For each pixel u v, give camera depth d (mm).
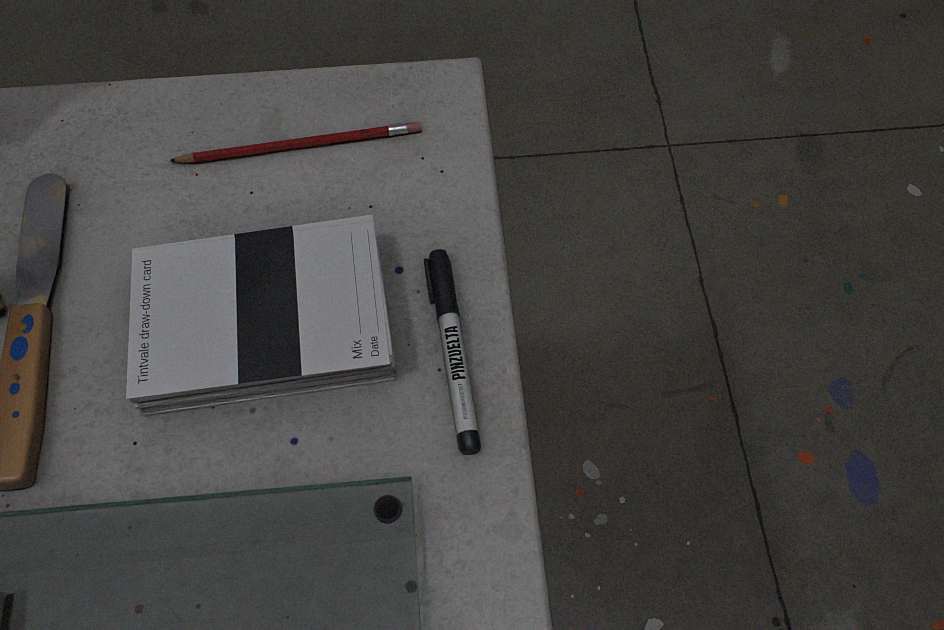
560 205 1689
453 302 548
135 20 1921
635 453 1455
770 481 1432
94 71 1852
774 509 1410
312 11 1932
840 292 1597
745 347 1545
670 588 1353
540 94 1819
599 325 1567
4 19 1922
